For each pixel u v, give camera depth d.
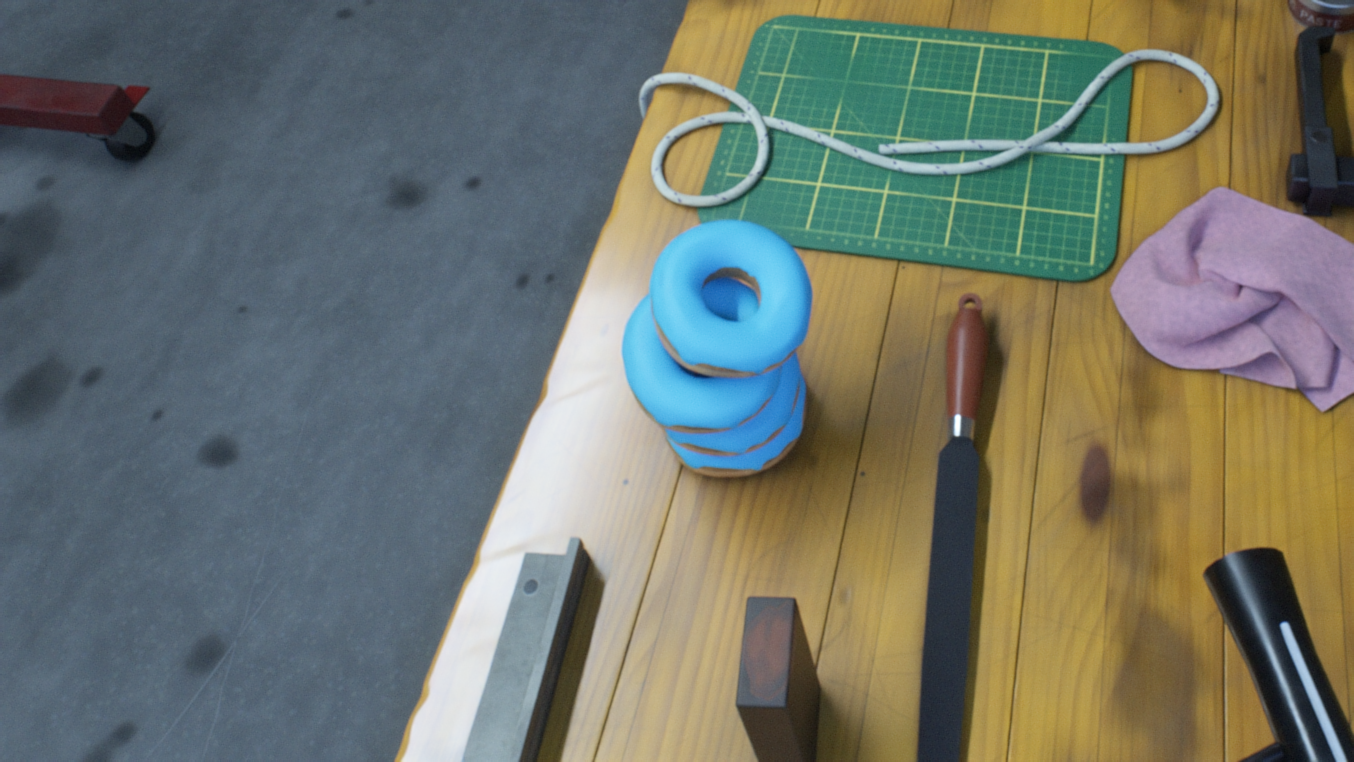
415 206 2.174
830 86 1.095
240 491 1.898
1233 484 0.867
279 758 1.685
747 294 0.856
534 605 0.854
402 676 1.725
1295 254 0.947
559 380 0.952
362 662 1.741
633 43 2.358
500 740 0.809
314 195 2.206
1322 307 0.919
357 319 2.051
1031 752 0.783
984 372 0.913
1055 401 0.910
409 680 1.721
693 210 1.033
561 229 2.121
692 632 0.838
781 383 0.862
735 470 0.875
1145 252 0.958
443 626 1.757
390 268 2.103
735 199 1.032
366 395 1.970
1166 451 0.883
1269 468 0.872
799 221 1.014
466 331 2.021
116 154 2.240
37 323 2.101
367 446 1.920
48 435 1.982
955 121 1.061
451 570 1.800
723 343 0.800
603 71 2.322
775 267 0.832
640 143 1.078
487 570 0.874
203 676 1.753
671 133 1.073
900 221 1.006
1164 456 0.881
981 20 1.131
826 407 0.921
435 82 2.338
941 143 1.039
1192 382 0.912
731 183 1.042
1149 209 1.000
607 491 0.898
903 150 1.041
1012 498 0.872
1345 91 1.054
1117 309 0.950
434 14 2.442
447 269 2.093
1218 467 0.875
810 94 1.091
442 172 2.213
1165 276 0.951
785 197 1.029
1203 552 0.843
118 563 1.855
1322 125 1.001
